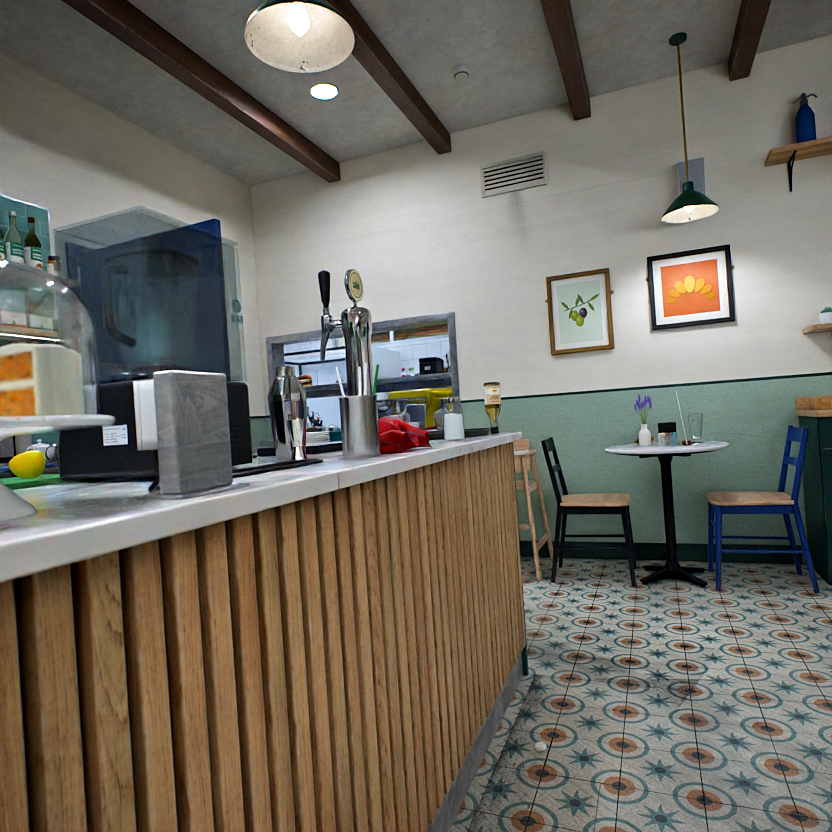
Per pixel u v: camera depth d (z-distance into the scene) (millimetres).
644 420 3362
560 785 1554
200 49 3073
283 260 4727
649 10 3003
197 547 701
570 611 2881
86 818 535
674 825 1379
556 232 3905
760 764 1587
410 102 3482
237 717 726
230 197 4590
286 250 4714
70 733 525
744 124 3478
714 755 1640
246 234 4747
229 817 702
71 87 3327
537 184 3932
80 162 3371
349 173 4483
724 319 3521
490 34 3109
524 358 4005
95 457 1003
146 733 601
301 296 4670
